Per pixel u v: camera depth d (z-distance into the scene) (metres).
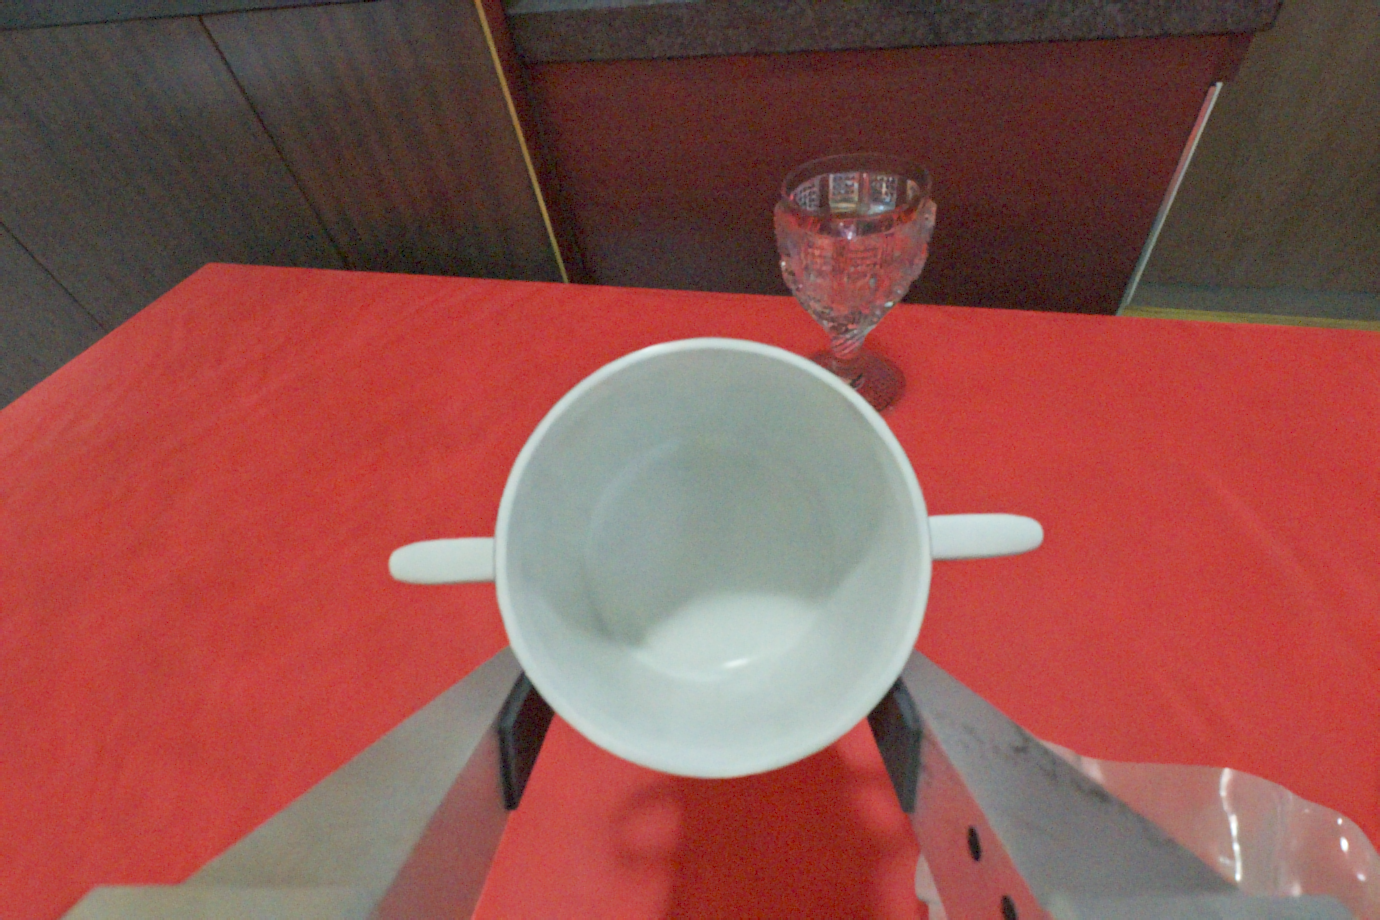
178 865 0.307
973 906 0.087
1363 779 0.272
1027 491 0.391
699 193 0.609
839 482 0.155
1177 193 1.604
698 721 0.134
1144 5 0.417
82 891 0.305
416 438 0.493
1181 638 0.321
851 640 0.138
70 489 0.503
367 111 0.609
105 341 0.652
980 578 0.356
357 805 0.086
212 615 0.404
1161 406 0.423
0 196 0.876
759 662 0.179
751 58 0.511
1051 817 0.083
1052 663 0.320
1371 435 0.387
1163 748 0.289
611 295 0.593
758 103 0.534
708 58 0.520
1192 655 0.314
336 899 0.066
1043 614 0.338
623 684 0.144
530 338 0.563
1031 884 0.072
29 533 0.475
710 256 0.656
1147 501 0.376
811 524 0.186
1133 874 0.074
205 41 0.605
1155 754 0.288
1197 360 0.447
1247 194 1.562
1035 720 0.303
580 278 0.719
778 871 0.276
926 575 0.116
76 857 0.316
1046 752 0.097
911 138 0.519
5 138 0.787
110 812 0.329
